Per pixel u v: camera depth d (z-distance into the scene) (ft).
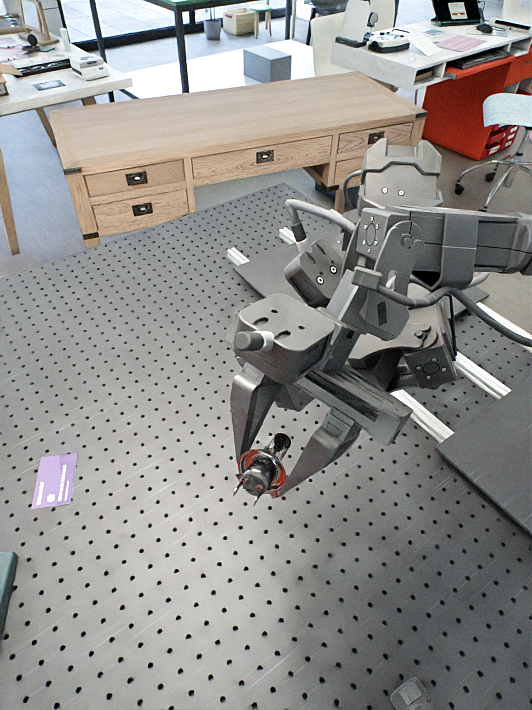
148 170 5.538
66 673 1.839
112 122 6.088
